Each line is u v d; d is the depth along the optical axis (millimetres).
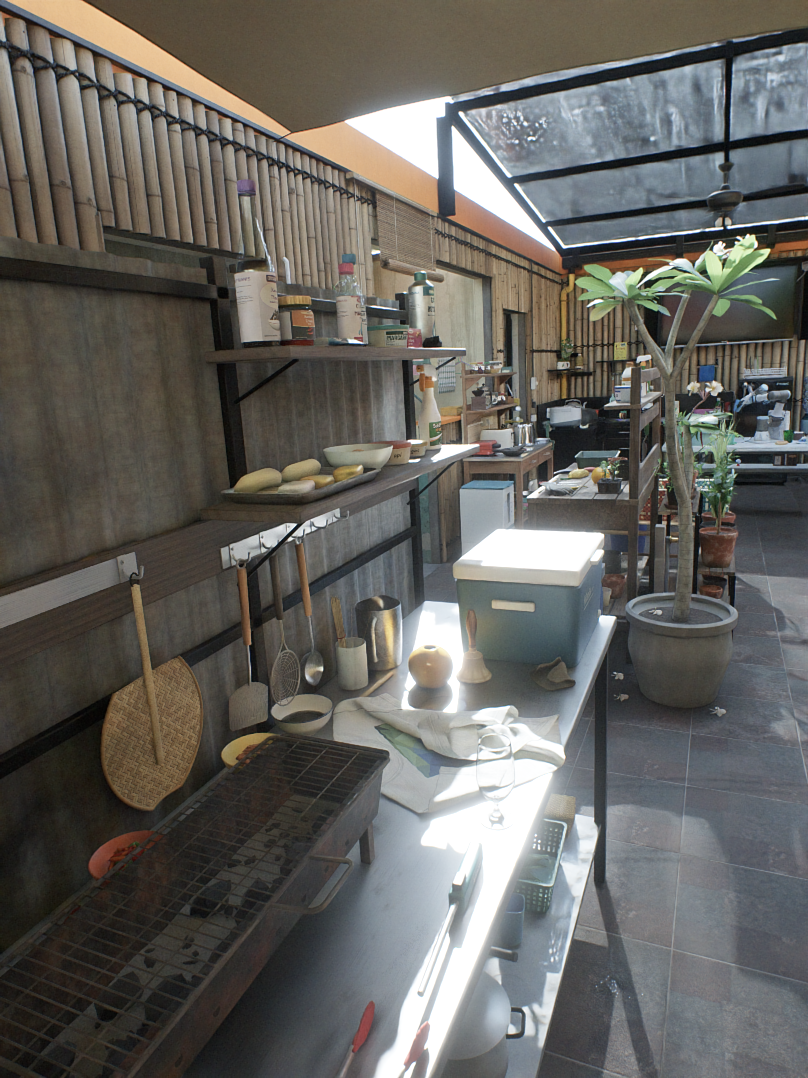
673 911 1999
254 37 2164
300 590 1541
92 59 2365
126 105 2502
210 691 1312
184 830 869
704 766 2695
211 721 1317
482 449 5787
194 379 1223
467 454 1892
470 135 5561
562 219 7779
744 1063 1561
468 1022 1327
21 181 2143
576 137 5827
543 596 1624
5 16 2106
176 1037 647
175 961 793
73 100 2298
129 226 2534
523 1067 1370
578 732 2993
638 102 5240
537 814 1129
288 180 3467
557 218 7882
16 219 2155
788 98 5202
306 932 912
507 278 6962
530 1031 1443
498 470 5773
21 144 2141
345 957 870
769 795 2497
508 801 1163
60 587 962
